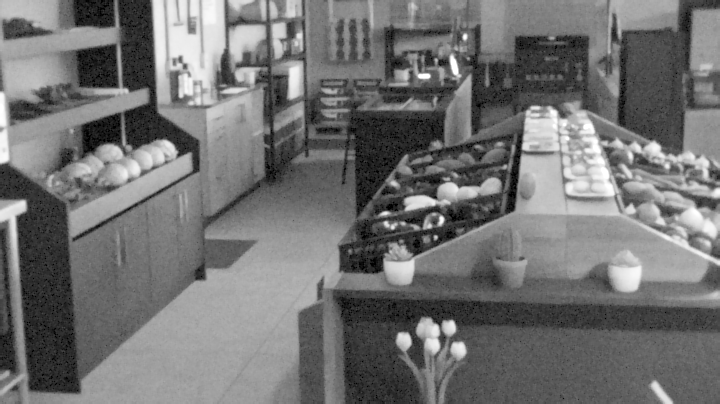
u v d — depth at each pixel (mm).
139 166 5969
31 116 5232
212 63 9289
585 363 3102
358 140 7736
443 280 3079
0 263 4683
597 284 3014
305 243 7559
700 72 7727
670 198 4044
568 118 4860
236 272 6830
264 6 9757
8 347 4847
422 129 7650
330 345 3055
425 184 4610
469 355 3151
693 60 12246
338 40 13060
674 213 3806
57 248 4719
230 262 7077
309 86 13212
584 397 3122
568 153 4009
